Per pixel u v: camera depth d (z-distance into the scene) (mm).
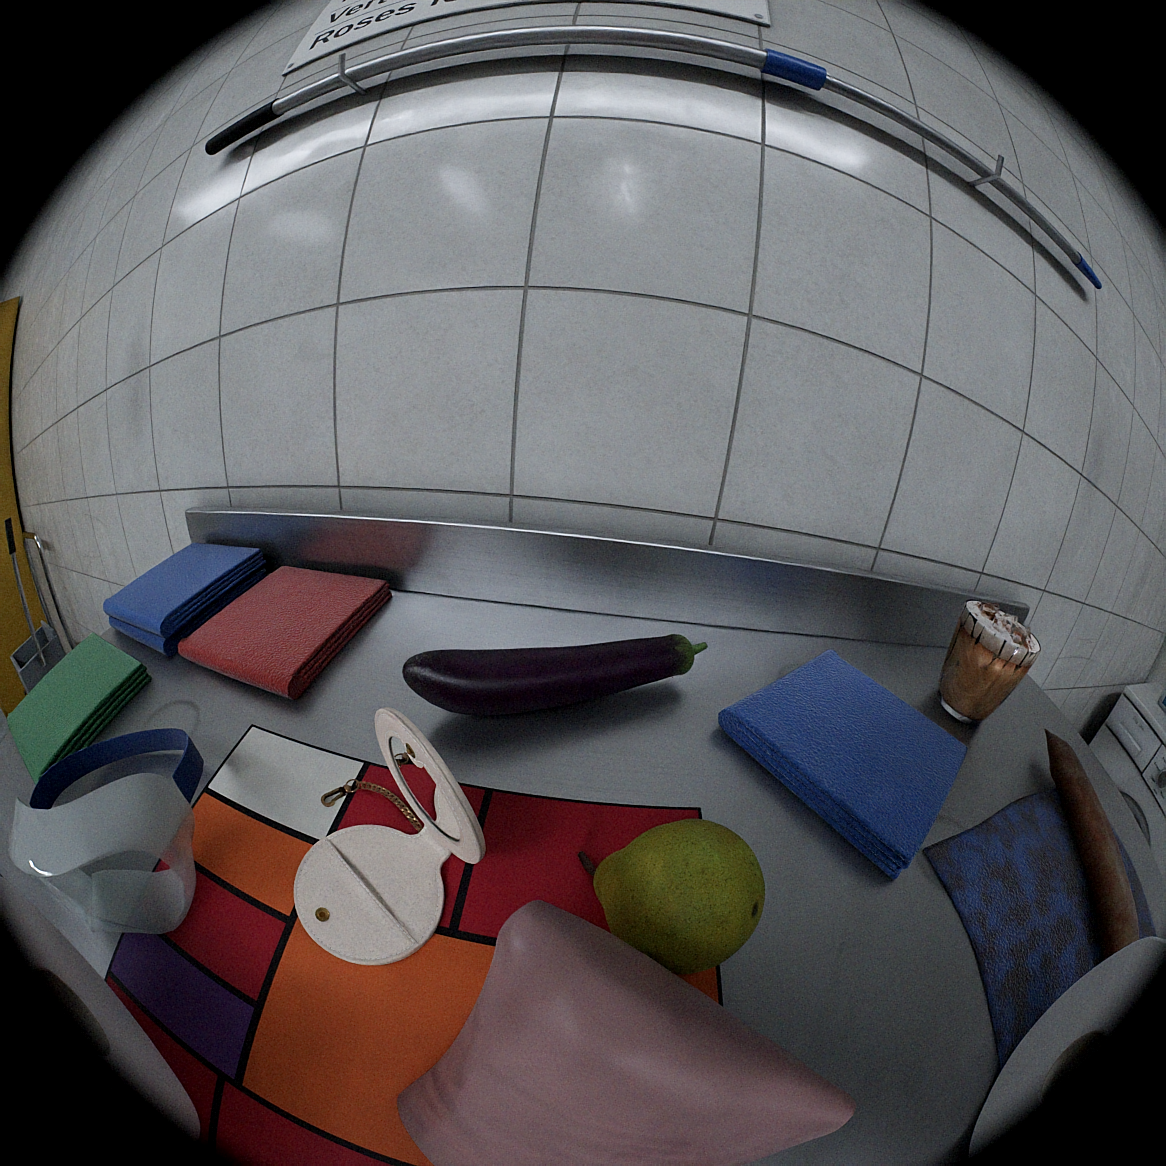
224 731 211
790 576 386
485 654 268
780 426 350
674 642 311
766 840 205
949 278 244
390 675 300
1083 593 395
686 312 308
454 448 376
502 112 202
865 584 384
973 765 245
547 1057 56
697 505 393
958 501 363
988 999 73
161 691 218
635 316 313
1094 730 588
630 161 235
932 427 329
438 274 294
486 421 363
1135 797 280
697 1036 56
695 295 300
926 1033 75
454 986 120
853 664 375
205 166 151
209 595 304
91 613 543
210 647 255
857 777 222
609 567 391
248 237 241
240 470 384
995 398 297
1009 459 327
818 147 199
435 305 309
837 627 410
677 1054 51
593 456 376
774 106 178
